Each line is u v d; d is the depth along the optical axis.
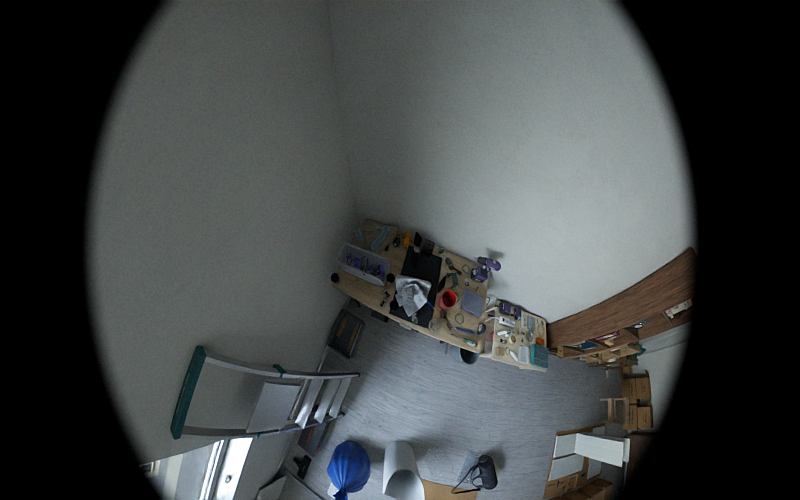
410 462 0.722
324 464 0.806
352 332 1.555
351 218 1.252
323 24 0.319
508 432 0.896
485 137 0.515
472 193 0.745
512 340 1.109
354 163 0.945
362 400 1.209
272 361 0.640
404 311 0.931
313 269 0.916
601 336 0.512
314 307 1.026
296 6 0.193
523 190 0.569
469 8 0.200
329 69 0.483
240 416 0.371
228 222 0.329
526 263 0.859
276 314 0.648
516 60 0.249
